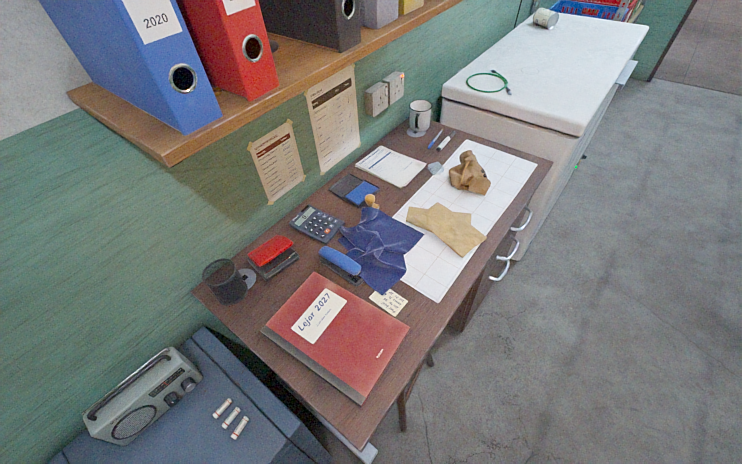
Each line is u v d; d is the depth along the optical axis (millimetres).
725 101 2743
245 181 903
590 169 2274
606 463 1212
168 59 377
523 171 1169
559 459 1226
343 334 786
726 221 1918
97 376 807
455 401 1372
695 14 4034
